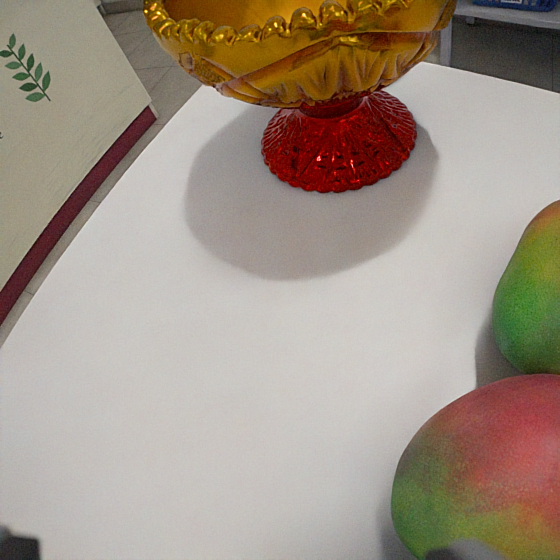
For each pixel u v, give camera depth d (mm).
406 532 158
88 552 242
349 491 227
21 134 1224
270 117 391
